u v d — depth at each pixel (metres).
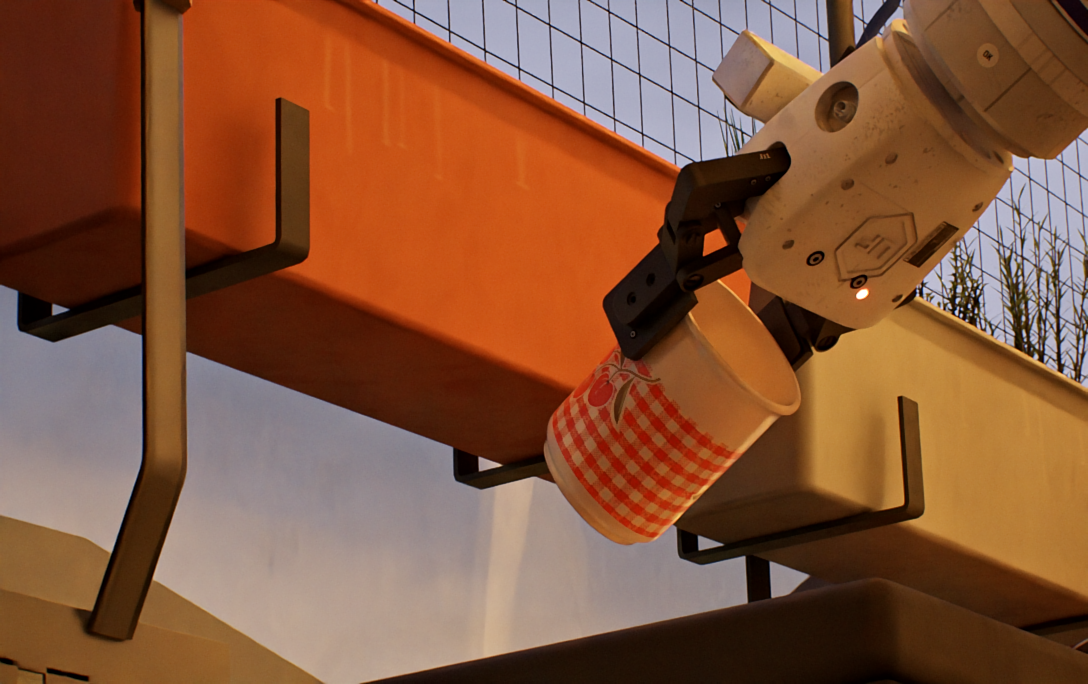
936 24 1.118
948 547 1.992
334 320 1.494
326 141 1.466
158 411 0.690
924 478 1.964
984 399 2.048
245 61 1.419
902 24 1.171
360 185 1.485
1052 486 2.127
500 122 1.592
